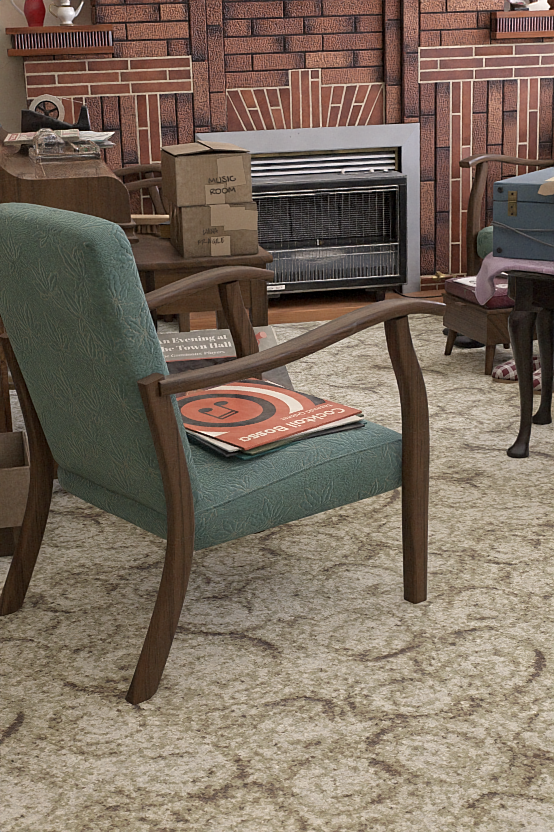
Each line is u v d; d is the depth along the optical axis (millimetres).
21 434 3199
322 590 2749
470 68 5309
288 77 5219
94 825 1963
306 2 5155
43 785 2072
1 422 3246
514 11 5221
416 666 2413
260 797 2021
